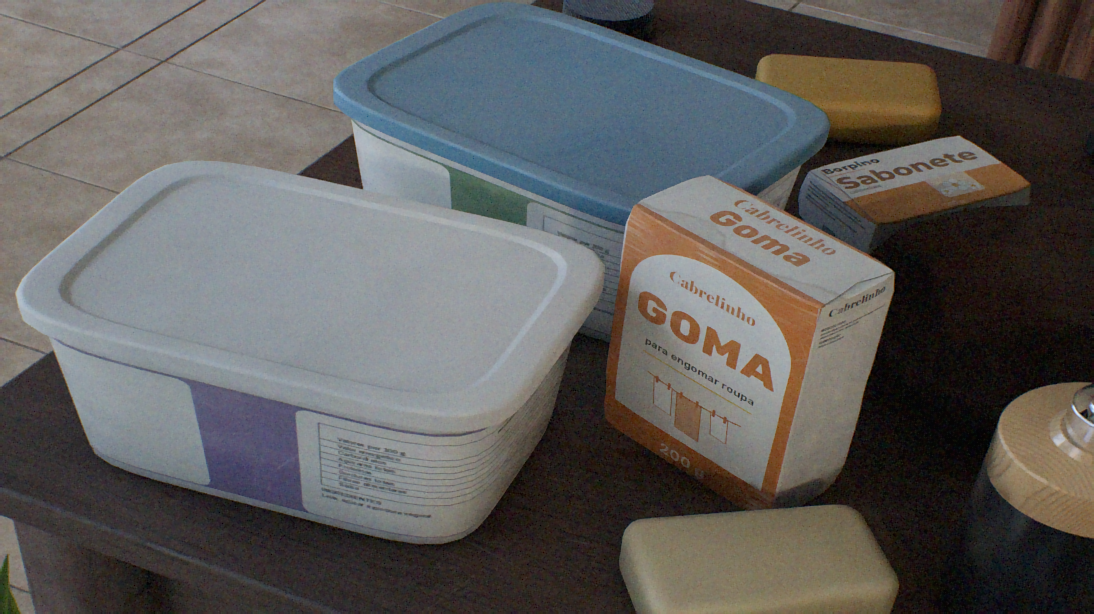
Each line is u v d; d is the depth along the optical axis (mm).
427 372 673
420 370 673
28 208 2135
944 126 1010
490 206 816
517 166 784
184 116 2312
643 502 758
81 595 831
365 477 700
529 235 743
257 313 696
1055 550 643
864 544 704
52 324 685
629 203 765
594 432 791
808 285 667
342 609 703
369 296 708
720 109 833
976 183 909
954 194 900
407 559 725
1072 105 1034
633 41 876
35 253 2065
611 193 770
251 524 737
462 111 821
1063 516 630
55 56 2413
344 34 2500
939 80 1050
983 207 863
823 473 752
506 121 816
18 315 1975
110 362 696
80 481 752
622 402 779
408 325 695
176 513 740
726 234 691
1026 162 984
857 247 895
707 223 696
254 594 716
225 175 768
